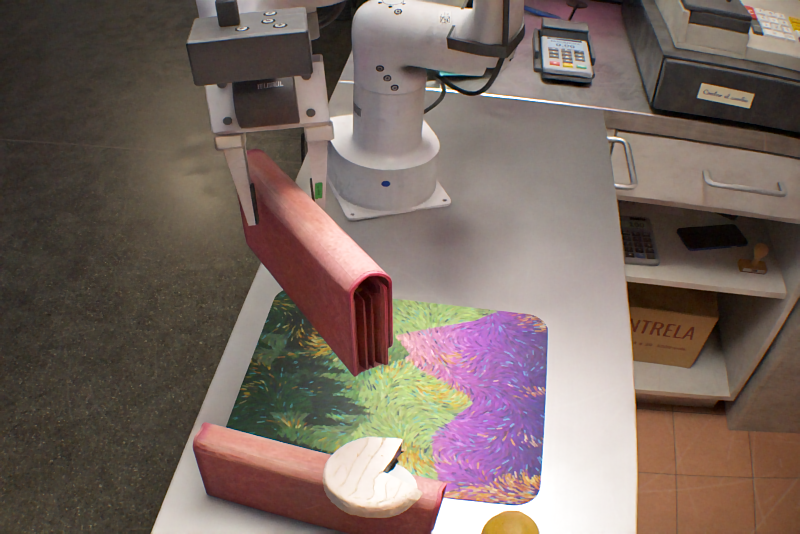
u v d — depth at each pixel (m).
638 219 1.569
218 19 0.441
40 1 3.801
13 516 1.562
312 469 0.581
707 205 1.260
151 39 3.343
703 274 1.463
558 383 0.758
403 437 0.712
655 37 1.146
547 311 0.835
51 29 3.495
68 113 2.862
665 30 1.164
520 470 0.679
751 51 1.079
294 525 0.643
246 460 0.594
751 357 1.555
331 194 1.001
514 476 0.674
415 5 0.808
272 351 0.797
